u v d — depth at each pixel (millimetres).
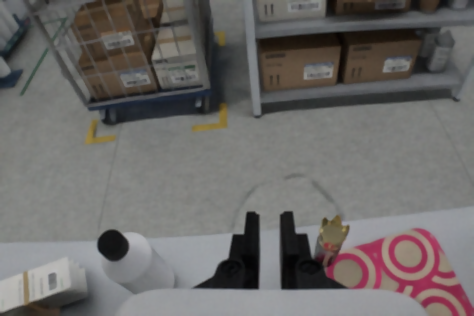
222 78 2032
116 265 307
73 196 1626
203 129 1790
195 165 1651
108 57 1462
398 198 1404
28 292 361
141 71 1627
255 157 1637
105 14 1427
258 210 1460
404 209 1368
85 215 1548
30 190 1685
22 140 1940
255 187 1533
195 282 407
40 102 2152
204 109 1797
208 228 1436
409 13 1350
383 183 1460
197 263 422
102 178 1673
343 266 392
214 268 415
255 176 1570
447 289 354
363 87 1651
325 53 1514
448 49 1537
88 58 1566
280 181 1536
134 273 309
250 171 1590
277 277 399
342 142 1628
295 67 1582
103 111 1799
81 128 1926
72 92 2162
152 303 95
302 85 1679
